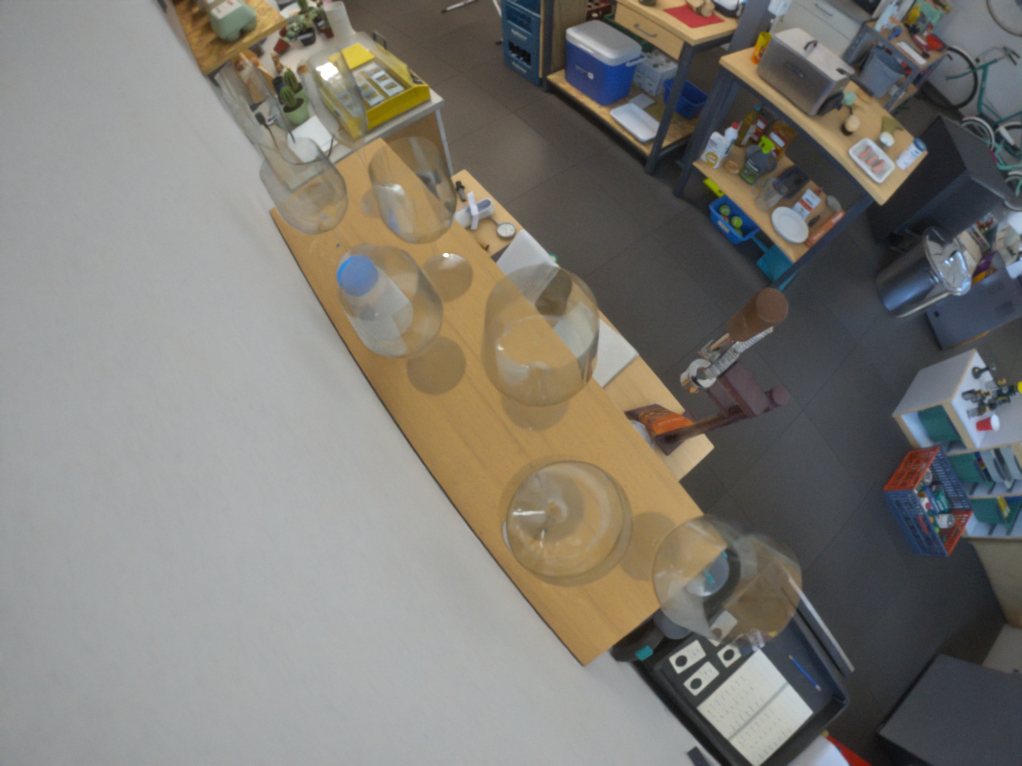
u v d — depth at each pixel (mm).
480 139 2221
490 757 114
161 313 116
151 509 68
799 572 1612
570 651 382
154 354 101
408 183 514
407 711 101
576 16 1915
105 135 120
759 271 1994
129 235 115
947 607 1497
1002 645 1321
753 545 1654
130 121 156
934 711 1120
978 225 1977
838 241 2060
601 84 1974
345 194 512
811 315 1932
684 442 883
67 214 79
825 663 736
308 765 57
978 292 1512
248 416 142
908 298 1767
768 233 1717
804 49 1018
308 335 320
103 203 103
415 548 221
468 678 153
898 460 1728
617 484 416
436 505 348
